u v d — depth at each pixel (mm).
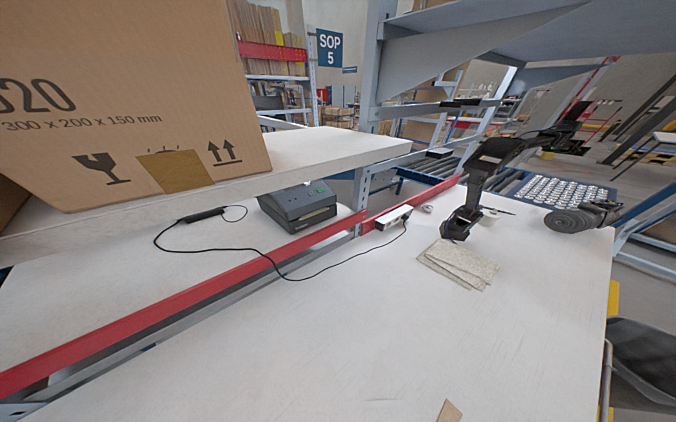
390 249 821
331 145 403
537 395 427
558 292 645
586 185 1398
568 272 716
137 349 488
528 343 515
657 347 870
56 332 382
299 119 5069
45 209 186
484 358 486
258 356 490
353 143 418
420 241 864
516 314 582
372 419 396
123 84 149
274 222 701
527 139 605
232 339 524
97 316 409
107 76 143
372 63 416
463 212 799
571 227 816
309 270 725
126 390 435
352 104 10094
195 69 167
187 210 225
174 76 162
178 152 195
